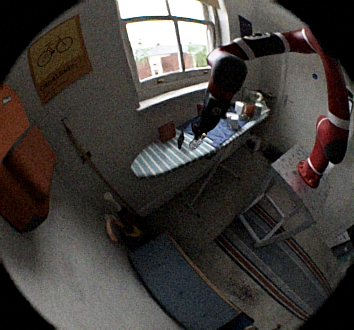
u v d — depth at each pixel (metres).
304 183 0.435
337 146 0.139
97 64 0.339
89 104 0.451
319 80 0.351
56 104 0.323
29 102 0.189
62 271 0.190
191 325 0.335
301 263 0.632
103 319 0.143
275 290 0.572
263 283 0.690
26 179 0.118
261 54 0.207
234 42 0.212
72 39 0.144
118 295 0.342
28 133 0.132
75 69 0.281
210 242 1.113
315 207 0.338
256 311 0.478
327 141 0.189
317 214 0.313
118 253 0.694
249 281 0.760
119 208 0.724
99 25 0.170
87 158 0.587
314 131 0.800
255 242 1.005
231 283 0.799
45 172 0.196
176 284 0.555
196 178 1.564
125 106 0.584
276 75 0.850
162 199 1.375
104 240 0.650
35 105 0.229
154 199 1.317
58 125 0.391
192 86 0.804
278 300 0.458
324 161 0.302
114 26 0.220
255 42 0.174
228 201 1.359
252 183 1.446
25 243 0.104
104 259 0.498
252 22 0.384
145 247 0.726
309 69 0.383
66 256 0.264
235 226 1.164
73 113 0.418
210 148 0.640
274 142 1.498
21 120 0.107
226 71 0.214
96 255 0.461
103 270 0.416
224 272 0.891
